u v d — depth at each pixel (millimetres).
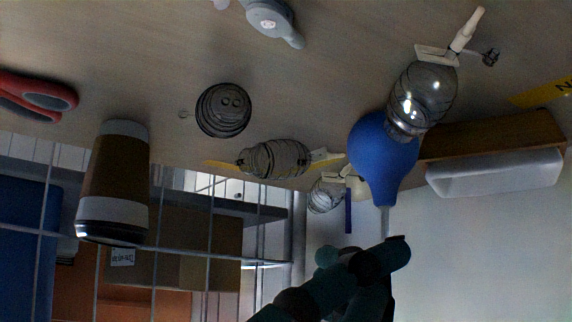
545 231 434
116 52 277
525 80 292
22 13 230
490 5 218
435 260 550
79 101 351
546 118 323
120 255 687
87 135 429
